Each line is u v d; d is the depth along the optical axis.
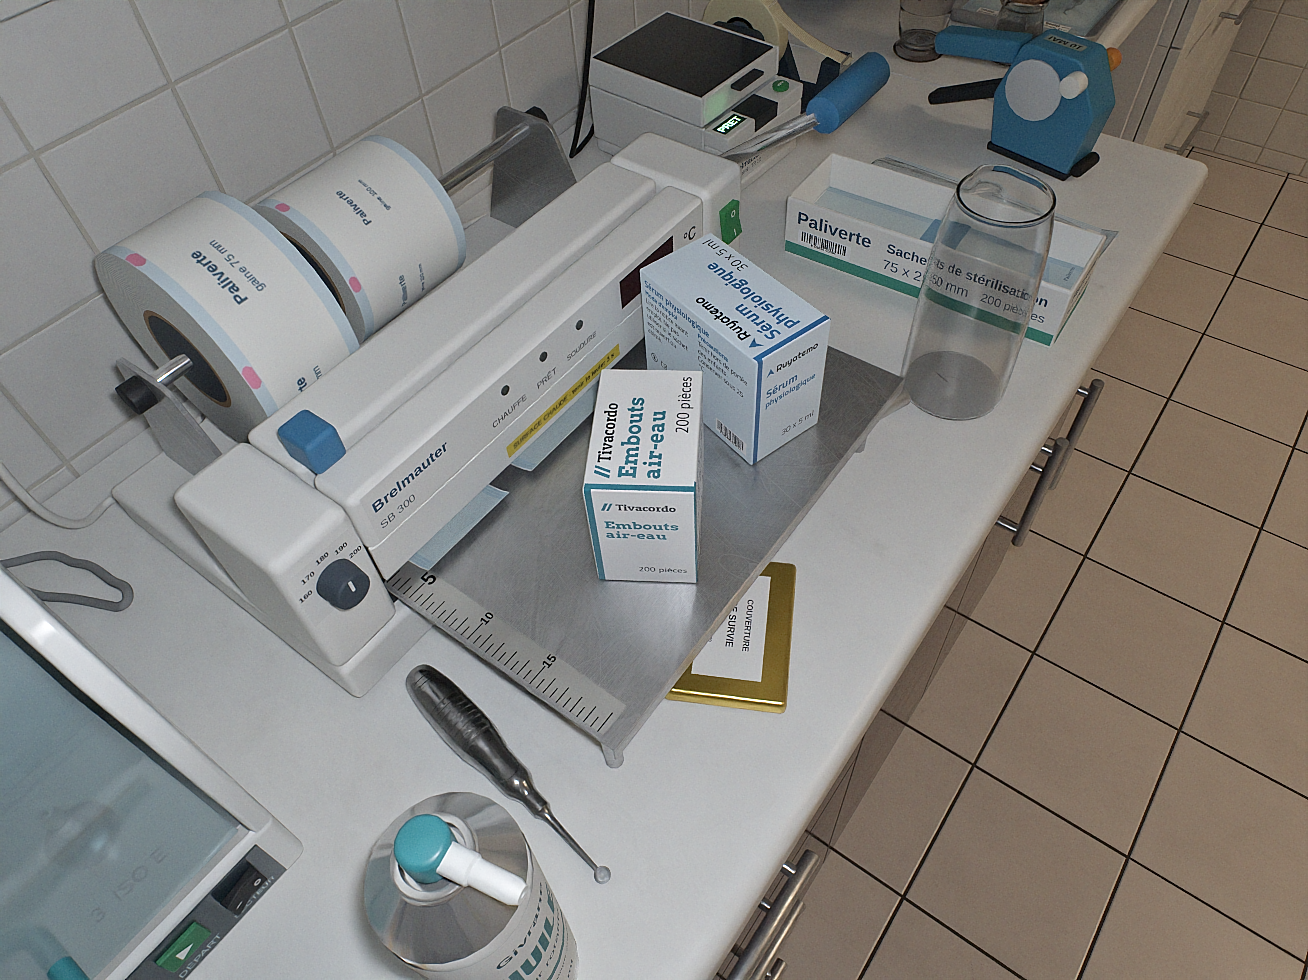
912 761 1.471
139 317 0.585
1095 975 1.268
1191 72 1.798
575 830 0.541
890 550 0.656
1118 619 1.615
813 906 1.341
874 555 0.654
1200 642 1.580
